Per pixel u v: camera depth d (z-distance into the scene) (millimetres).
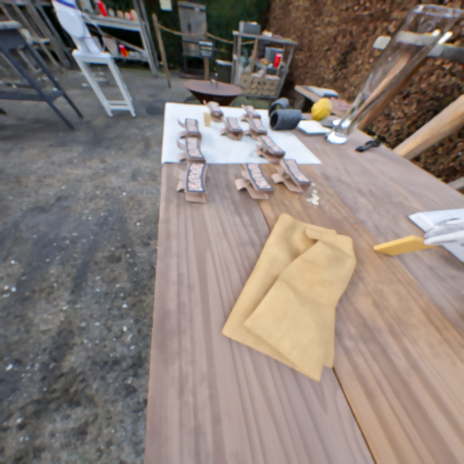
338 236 207
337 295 157
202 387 120
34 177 1213
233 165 313
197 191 213
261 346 132
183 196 244
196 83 1795
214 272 176
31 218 994
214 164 308
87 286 792
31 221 981
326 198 280
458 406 129
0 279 771
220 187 267
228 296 162
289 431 111
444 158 1338
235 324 137
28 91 1446
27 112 1837
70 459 492
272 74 2838
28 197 1091
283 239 196
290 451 106
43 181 1198
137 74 3403
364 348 147
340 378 132
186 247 191
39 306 721
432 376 139
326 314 146
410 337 156
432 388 134
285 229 206
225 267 181
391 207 284
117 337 684
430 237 169
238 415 113
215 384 122
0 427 514
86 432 525
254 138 379
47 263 839
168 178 267
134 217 1083
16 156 1341
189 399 115
